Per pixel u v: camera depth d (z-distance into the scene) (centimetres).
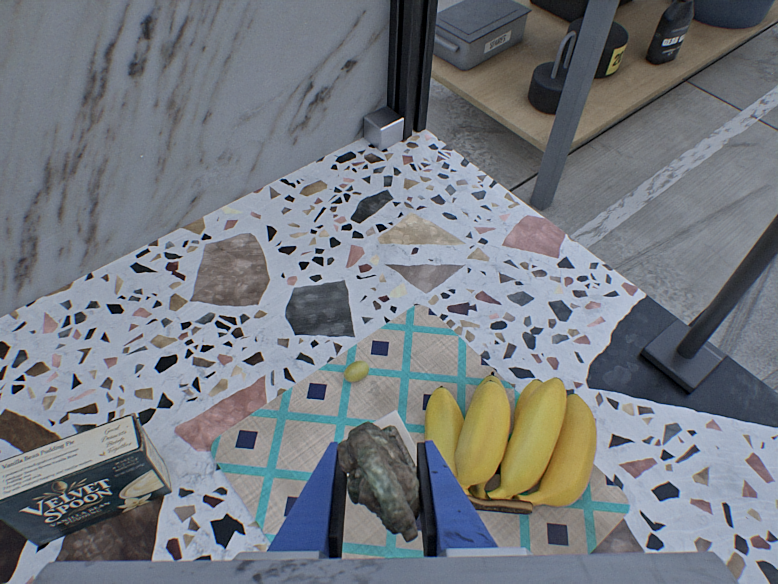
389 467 10.4
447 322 63.2
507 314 64.1
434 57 199.6
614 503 51.7
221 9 56.5
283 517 50.2
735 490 53.0
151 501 51.0
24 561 47.8
